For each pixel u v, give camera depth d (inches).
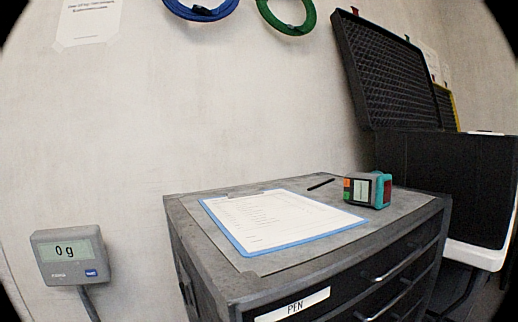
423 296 19.53
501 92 49.18
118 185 24.62
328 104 36.98
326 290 11.27
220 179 30.20
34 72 17.99
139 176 25.69
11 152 17.59
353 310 12.88
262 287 9.15
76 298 22.18
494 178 16.04
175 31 25.52
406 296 16.88
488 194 16.76
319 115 36.30
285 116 33.56
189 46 26.59
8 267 16.87
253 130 31.58
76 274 18.79
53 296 20.50
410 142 25.71
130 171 25.16
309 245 12.80
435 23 59.44
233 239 14.00
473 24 51.51
